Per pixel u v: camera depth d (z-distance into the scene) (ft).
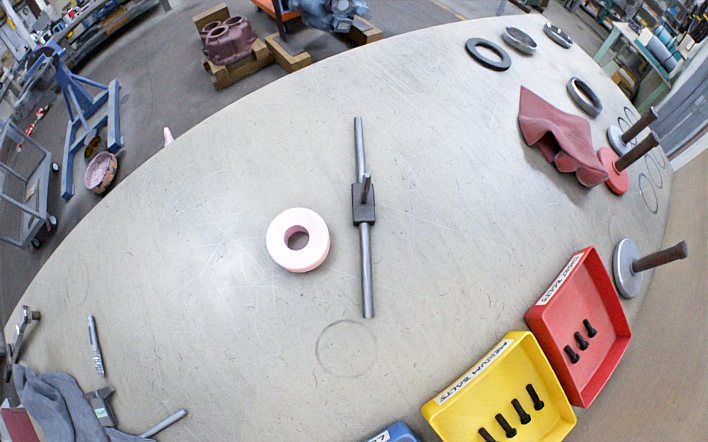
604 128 1.289
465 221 1.046
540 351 0.747
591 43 7.254
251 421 0.789
